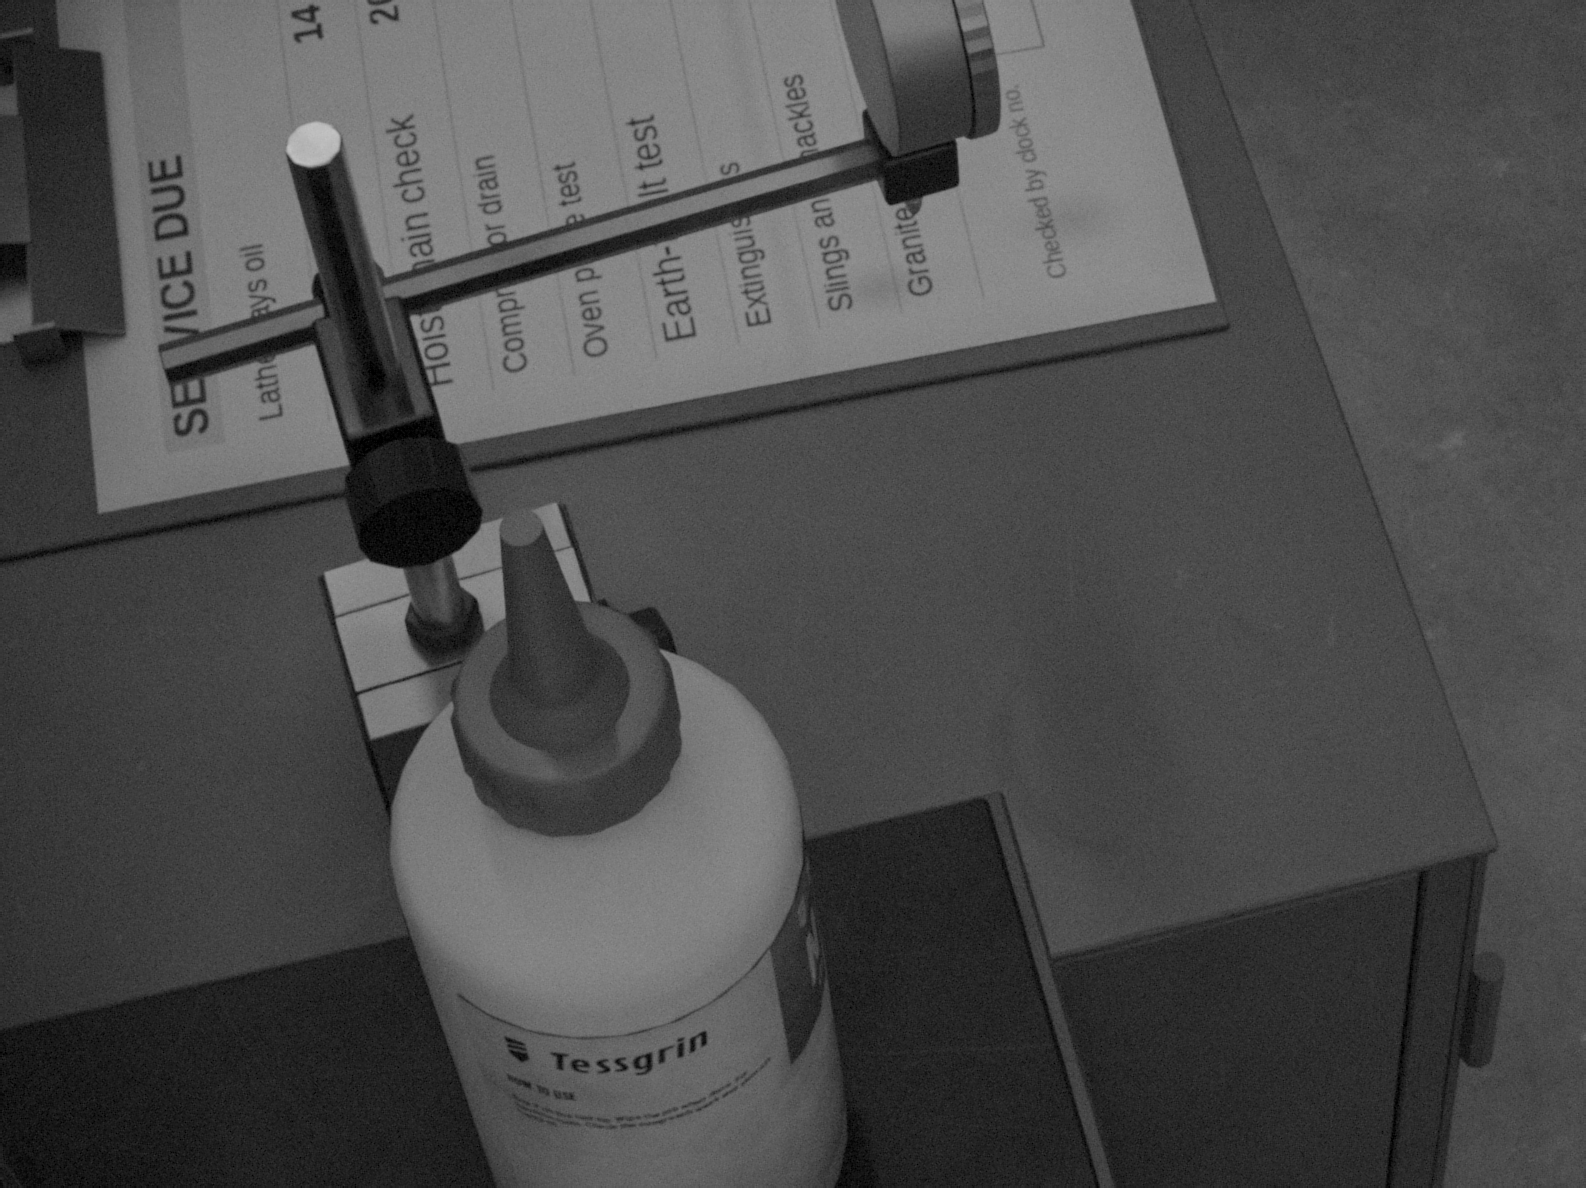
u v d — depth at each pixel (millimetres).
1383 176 2086
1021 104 1115
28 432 1072
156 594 1047
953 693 1023
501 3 1142
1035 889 993
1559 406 2008
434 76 1129
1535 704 1921
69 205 1102
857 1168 771
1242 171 1105
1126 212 1095
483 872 654
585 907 650
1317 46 2132
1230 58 2130
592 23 1137
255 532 1056
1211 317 1076
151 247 1102
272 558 1052
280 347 912
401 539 887
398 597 979
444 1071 784
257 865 1005
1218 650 1027
